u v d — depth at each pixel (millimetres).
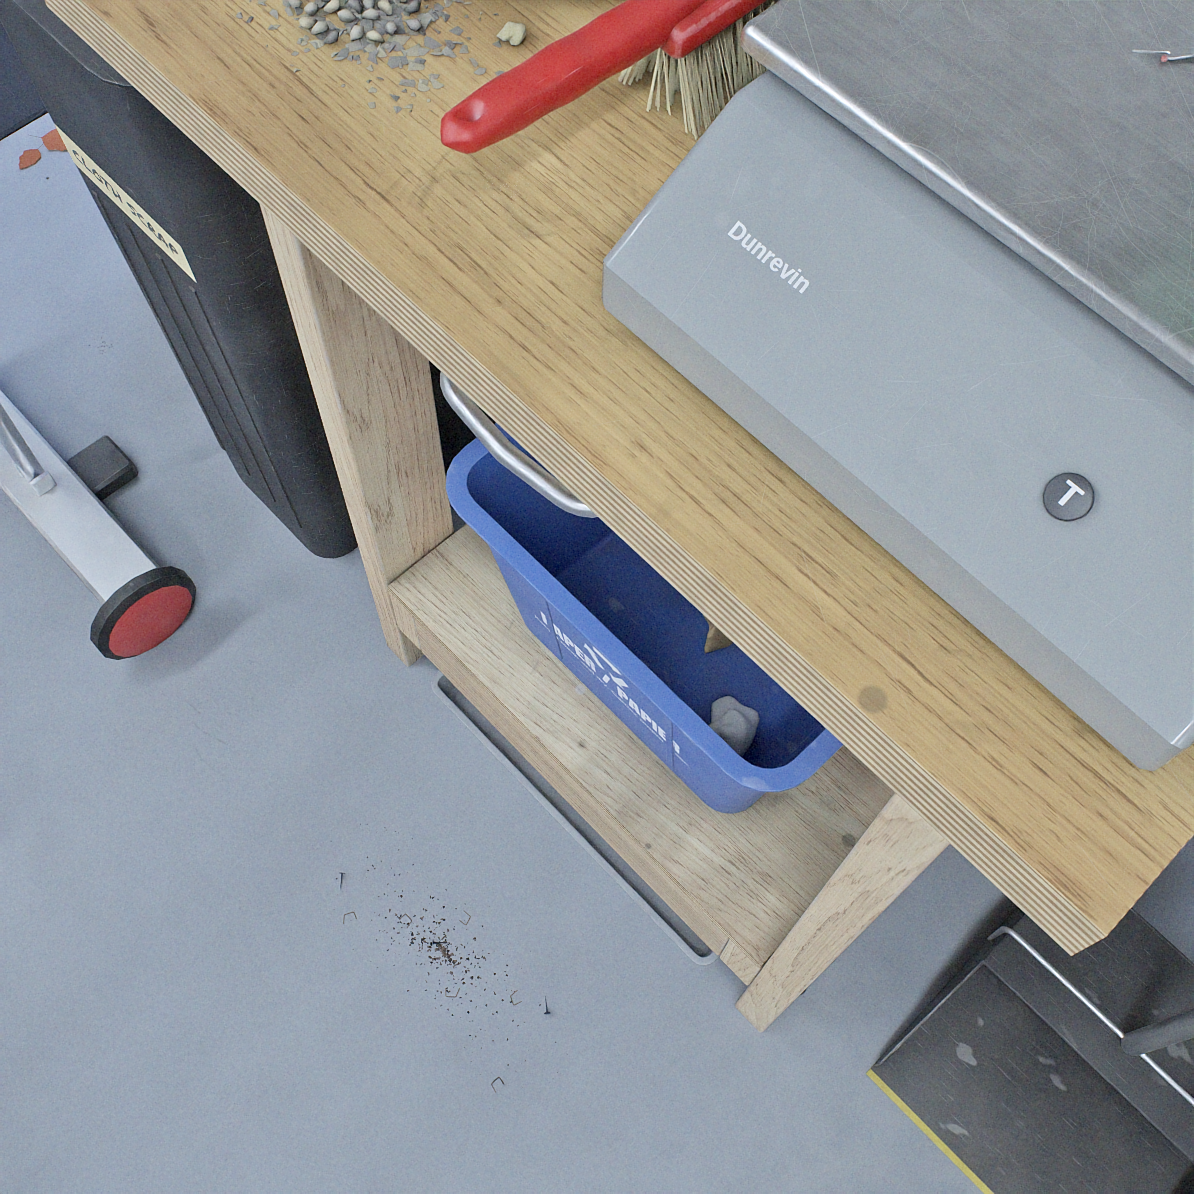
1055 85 518
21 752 1432
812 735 1236
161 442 1606
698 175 543
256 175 641
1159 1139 1290
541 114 562
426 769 1437
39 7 862
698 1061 1314
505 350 584
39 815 1403
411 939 1357
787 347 526
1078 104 514
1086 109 513
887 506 511
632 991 1342
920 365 508
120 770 1427
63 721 1449
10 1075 1290
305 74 652
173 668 1479
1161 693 472
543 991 1339
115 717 1453
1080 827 497
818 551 545
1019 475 493
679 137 641
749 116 537
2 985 1326
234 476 1588
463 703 1467
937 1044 1324
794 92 540
